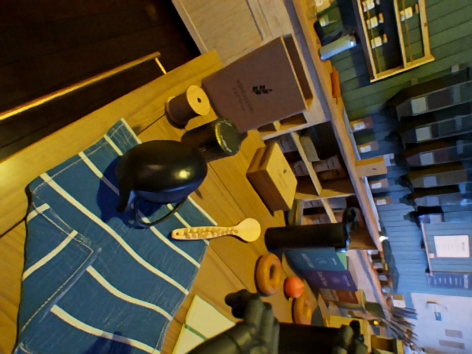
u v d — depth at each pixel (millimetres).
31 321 237
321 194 2432
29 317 237
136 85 1404
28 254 247
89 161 315
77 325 271
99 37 1266
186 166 308
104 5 1329
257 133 746
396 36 1745
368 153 2407
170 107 445
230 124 450
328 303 988
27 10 1014
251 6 1520
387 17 1694
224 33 1687
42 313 245
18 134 910
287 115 520
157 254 372
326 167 2314
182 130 473
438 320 3902
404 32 1721
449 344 4281
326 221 2861
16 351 226
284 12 1482
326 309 955
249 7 1534
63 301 264
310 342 484
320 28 1630
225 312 475
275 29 1558
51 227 265
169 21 1756
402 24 1692
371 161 1989
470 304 3409
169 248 392
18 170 255
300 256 725
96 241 304
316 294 897
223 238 514
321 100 1754
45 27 1060
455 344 4214
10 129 894
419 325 4213
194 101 425
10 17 960
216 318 447
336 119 1778
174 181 294
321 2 1561
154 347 333
